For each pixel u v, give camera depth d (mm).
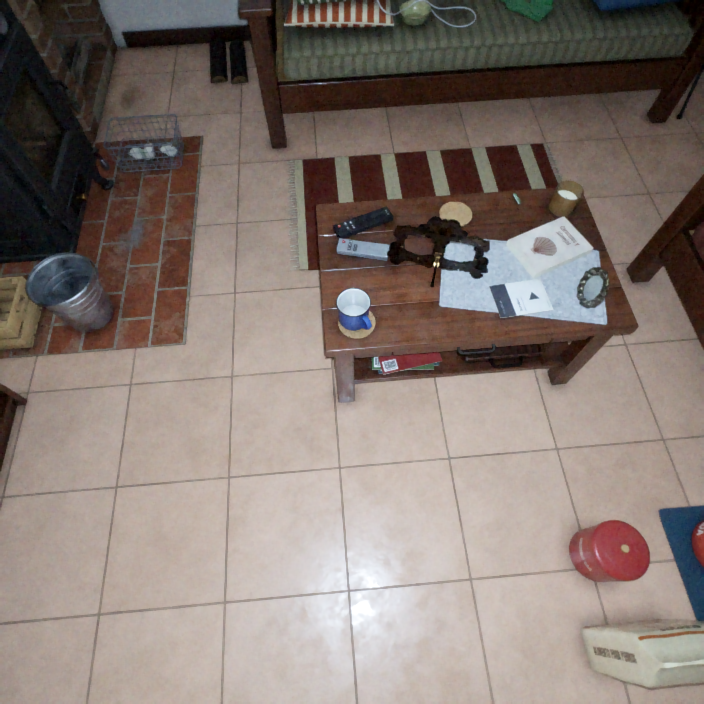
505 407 1639
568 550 1430
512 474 1535
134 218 2044
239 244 1978
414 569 1411
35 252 1718
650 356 1723
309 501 1503
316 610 1365
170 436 1604
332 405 1649
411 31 1915
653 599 1368
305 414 1635
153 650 1324
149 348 1759
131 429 1617
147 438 1602
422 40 1898
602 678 1284
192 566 1421
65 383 1698
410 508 1490
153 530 1468
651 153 2198
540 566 1411
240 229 2015
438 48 1906
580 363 1526
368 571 1410
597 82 2085
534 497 1501
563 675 1288
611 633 1178
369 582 1396
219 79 2455
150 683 1289
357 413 1635
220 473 1546
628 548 1256
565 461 1552
